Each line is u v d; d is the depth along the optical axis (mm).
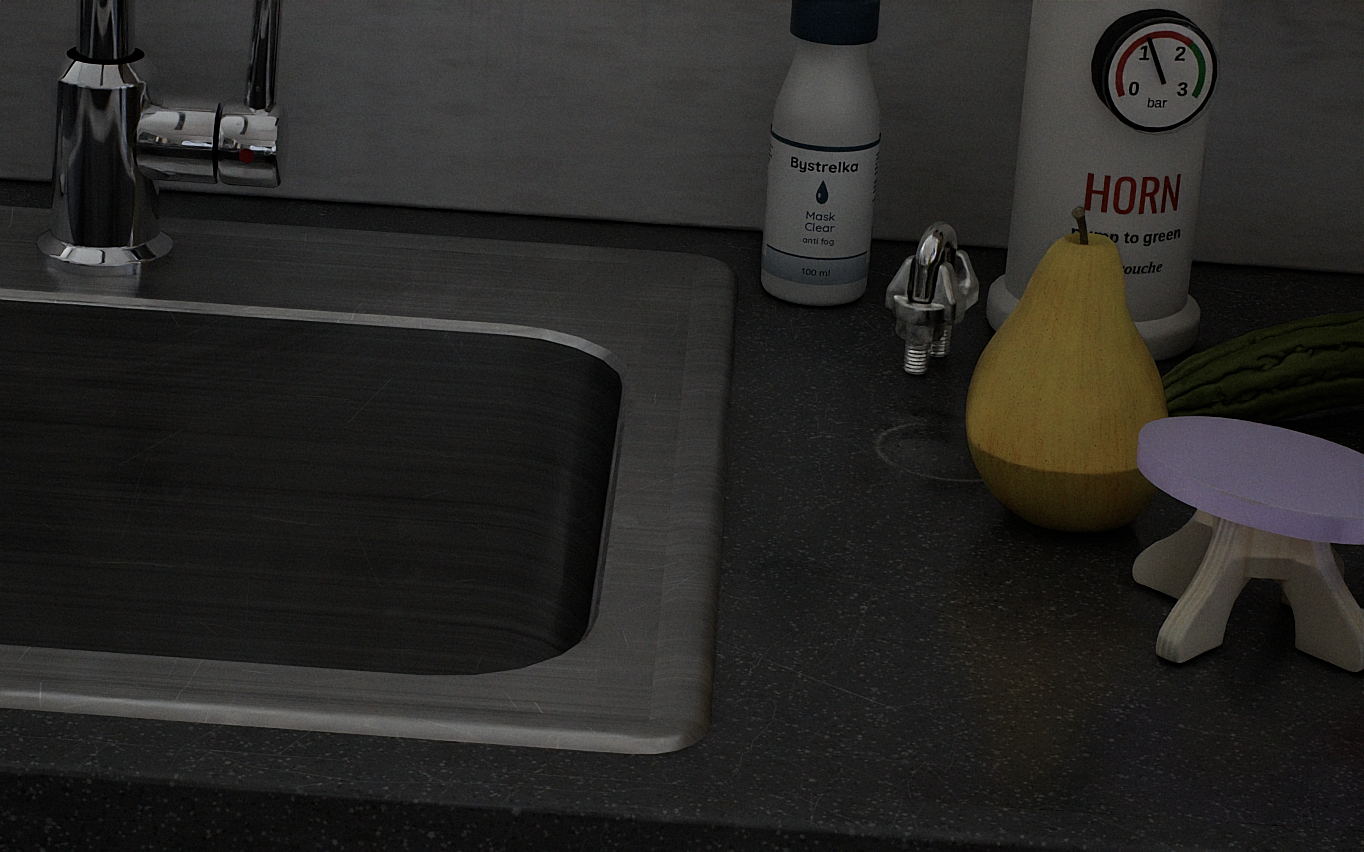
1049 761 1011
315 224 1417
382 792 937
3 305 1317
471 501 1337
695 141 1428
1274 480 1073
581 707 1019
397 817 938
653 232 1434
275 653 1359
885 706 1038
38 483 1340
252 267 1357
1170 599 1123
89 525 1345
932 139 1424
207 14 1414
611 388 1291
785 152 1341
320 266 1363
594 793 943
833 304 1360
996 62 1411
